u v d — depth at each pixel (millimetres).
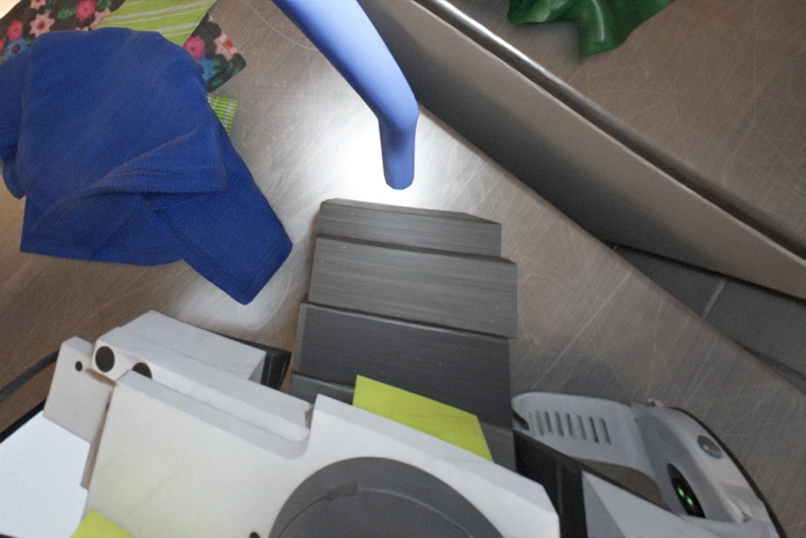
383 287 147
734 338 304
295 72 280
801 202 196
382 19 376
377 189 243
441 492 70
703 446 144
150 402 90
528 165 396
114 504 85
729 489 135
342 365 140
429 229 164
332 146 257
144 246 251
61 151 264
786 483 168
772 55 221
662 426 156
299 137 264
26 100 279
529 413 185
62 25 333
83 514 86
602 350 191
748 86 218
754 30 227
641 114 224
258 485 79
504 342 133
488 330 135
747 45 225
